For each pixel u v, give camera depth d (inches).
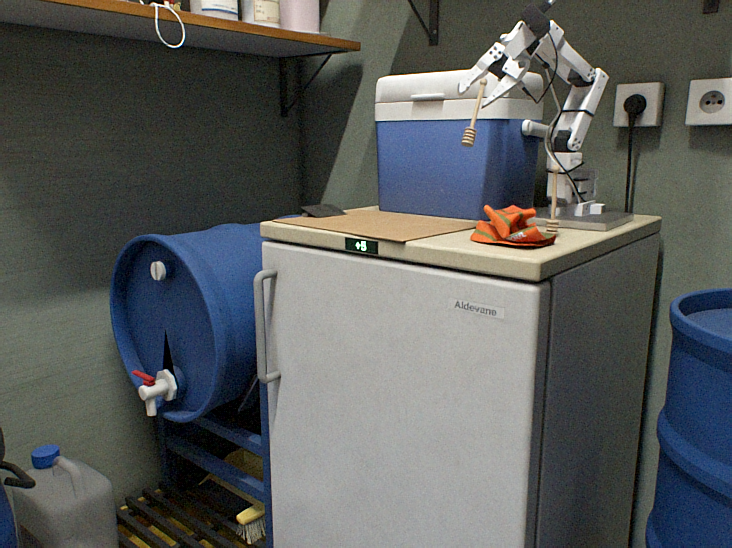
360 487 42.13
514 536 34.55
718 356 32.94
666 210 47.97
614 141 49.58
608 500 46.49
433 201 46.71
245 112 65.61
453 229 39.82
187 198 61.65
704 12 43.97
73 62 51.45
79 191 53.33
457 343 34.77
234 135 64.94
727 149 44.65
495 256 32.25
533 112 45.38
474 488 35.78
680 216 47.41
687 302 40.68
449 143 44.78
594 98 41.20
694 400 35.07
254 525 54.75
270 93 67.84
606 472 45.04
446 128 44.69
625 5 47.37
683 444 36.03
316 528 46.07
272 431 47.55
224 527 56.20
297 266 42.38
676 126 46.52
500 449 34.13
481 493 35.52
